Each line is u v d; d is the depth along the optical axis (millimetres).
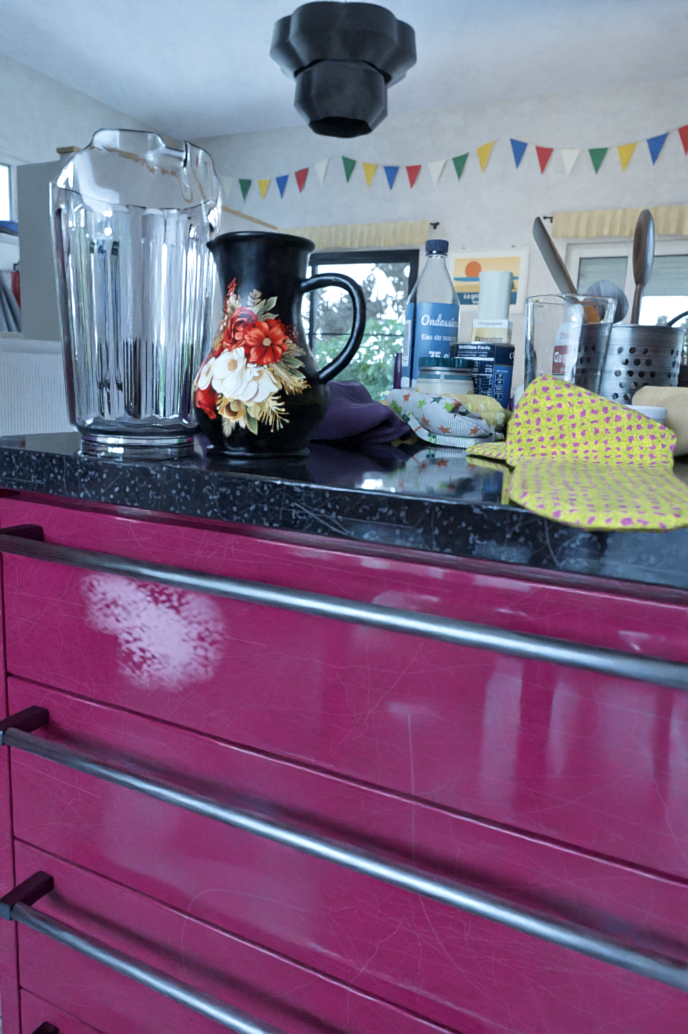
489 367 956
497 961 419
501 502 362
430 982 441
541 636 343
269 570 449
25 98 5797
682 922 369
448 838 422
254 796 481
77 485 481
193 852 513
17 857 603
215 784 495
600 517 319
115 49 5414
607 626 364
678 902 369
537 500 340
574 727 379
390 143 6499
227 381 491
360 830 448
